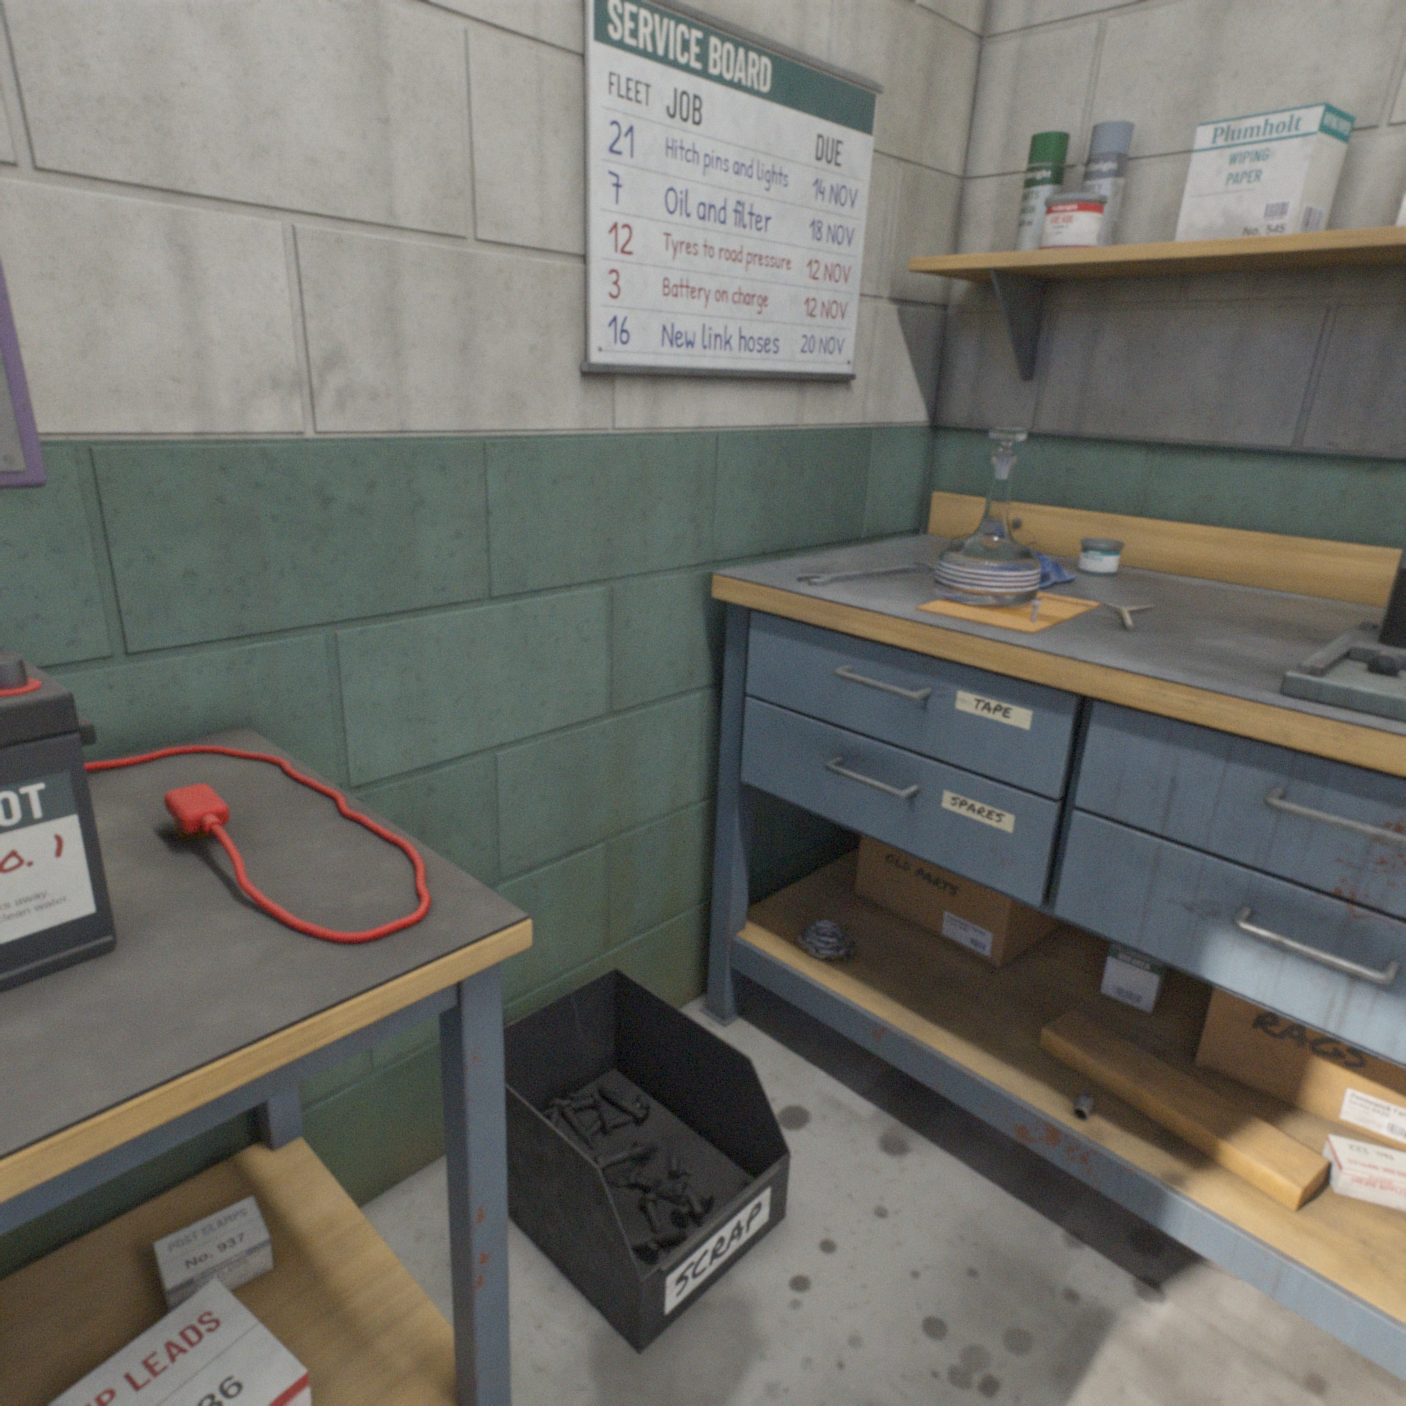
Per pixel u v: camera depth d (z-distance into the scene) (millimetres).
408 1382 984
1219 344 1639
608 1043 1683
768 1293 1351
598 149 1259
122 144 914
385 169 1087
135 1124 582
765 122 1454
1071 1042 1527
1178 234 1525
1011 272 1706
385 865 838
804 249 1586
